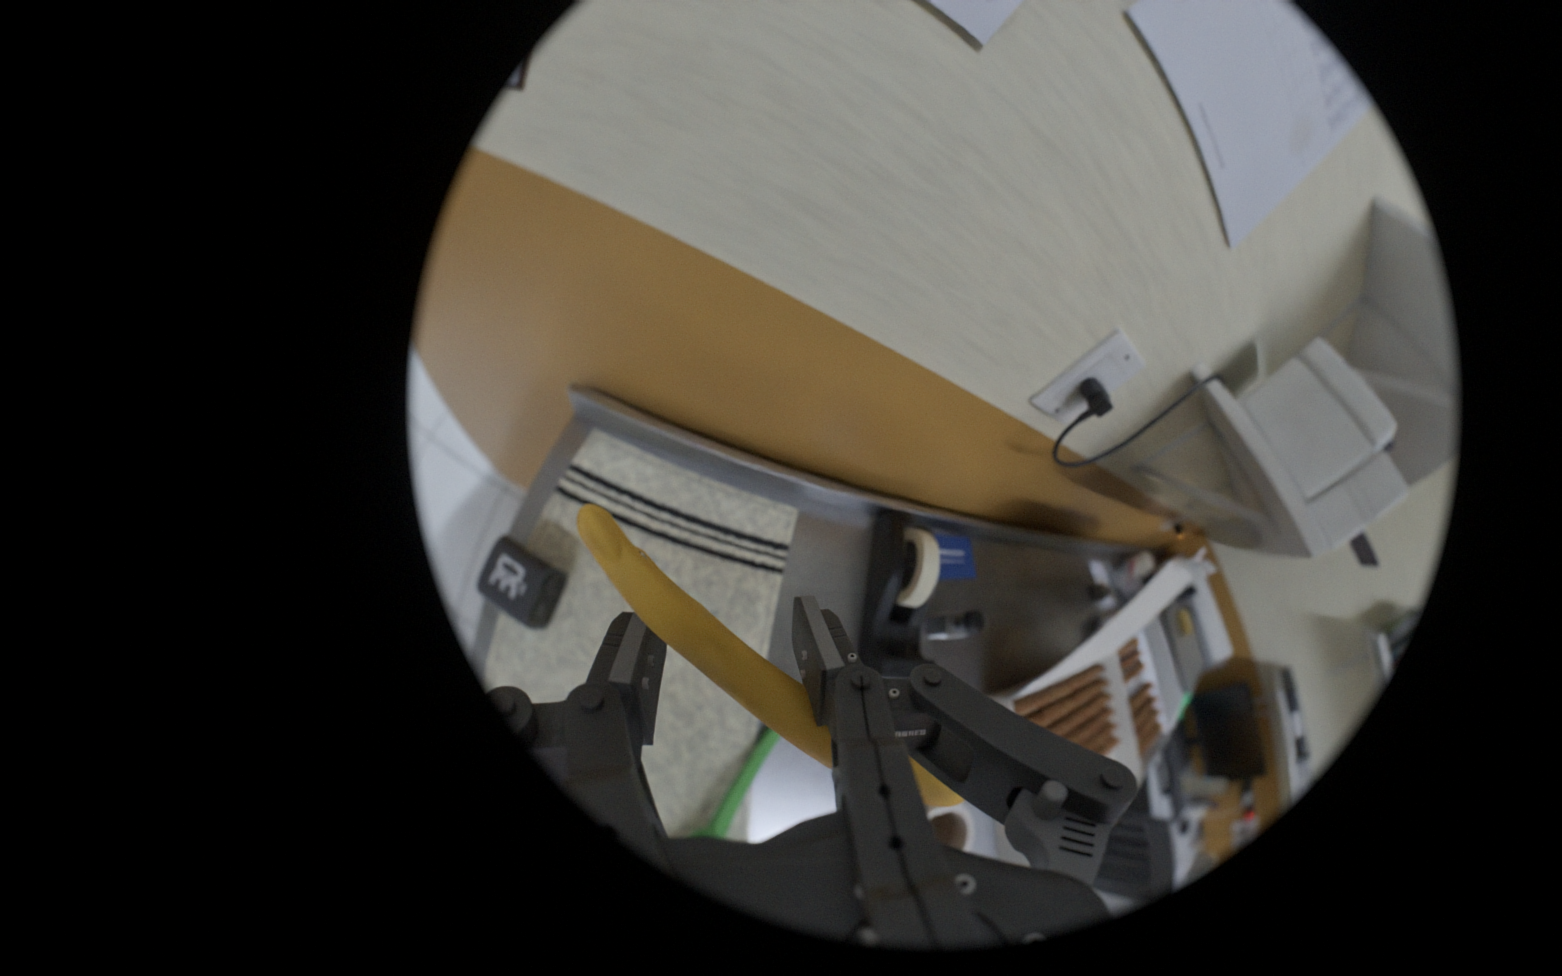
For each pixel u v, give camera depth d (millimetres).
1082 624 589
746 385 272
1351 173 98
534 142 72
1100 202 170
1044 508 570
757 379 268
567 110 72
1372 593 373
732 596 259
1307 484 168
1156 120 125
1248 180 138
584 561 174
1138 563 867
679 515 268
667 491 272
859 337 244
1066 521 655
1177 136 130
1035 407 328
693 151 125
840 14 88
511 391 224
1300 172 120
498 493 407
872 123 133
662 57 78
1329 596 535
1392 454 215
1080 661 352
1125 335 251
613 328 201
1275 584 754
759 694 56
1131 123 130
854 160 148
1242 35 65
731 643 59
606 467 233
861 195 163
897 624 327
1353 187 107
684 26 70
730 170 139
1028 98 125
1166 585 320
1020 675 414
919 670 64
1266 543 438
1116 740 376
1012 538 591
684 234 161
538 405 253
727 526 299
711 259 178
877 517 447
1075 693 419
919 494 471
